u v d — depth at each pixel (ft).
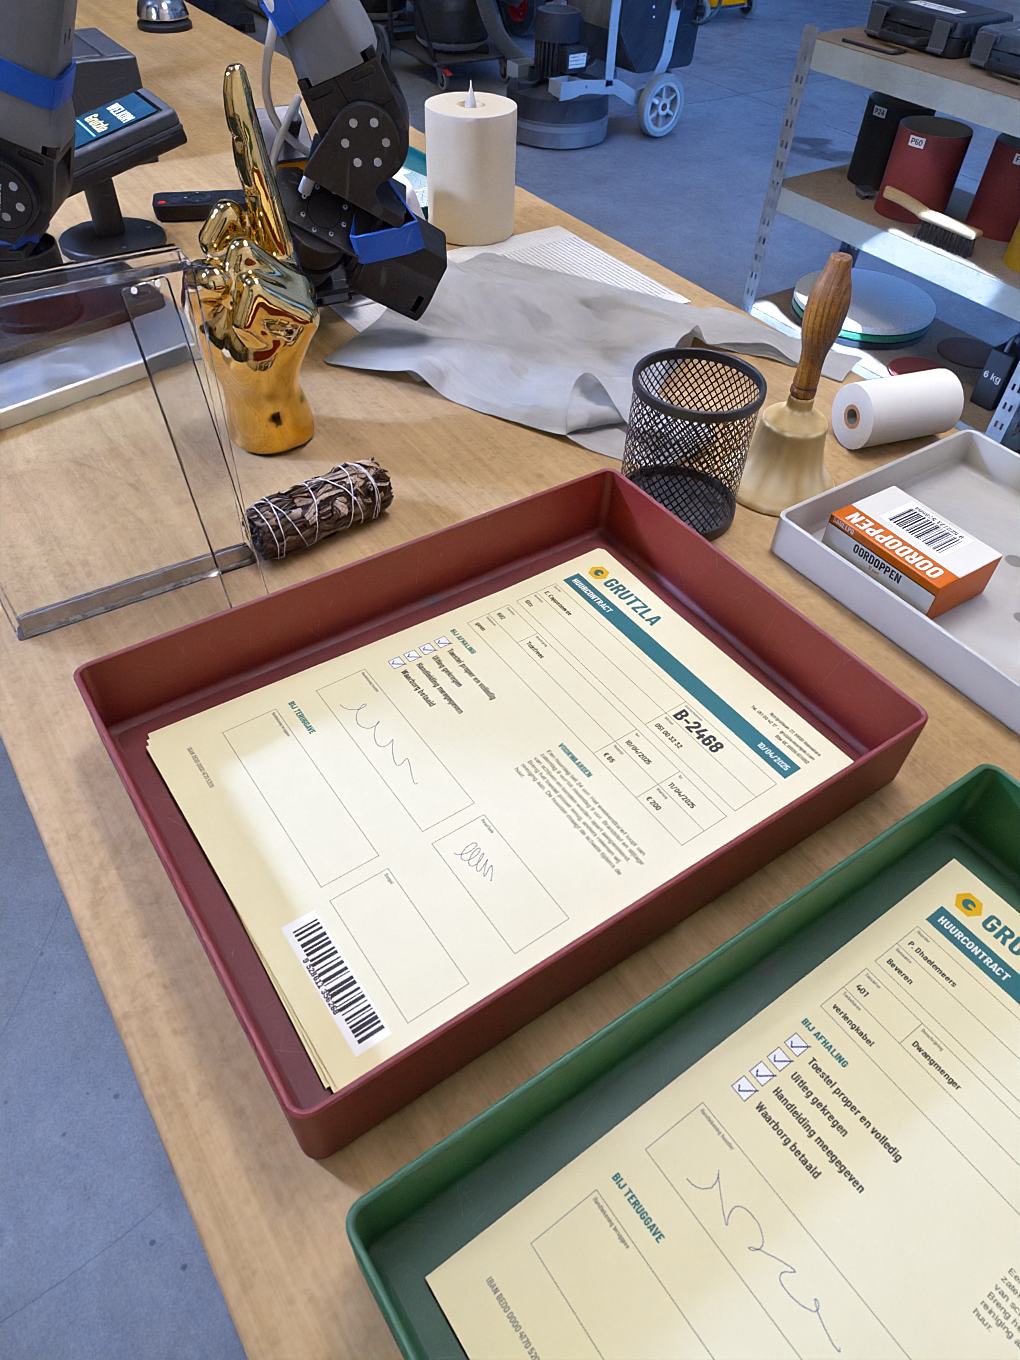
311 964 1.260
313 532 1.869
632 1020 1.091
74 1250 3.691
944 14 7.056
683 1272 1.030
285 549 1.851
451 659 1.675
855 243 7.860
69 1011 4.358
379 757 1.513
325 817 1.427
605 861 1.391
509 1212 1.065
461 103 2.873
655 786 1.493
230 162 3.490
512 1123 1.070
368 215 2.236
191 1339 3.505
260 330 1.882
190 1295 3.602
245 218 1.873
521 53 15.206
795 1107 1.158
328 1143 1.070
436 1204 1.071
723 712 1.611
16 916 4.684
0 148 2.029
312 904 1.323
